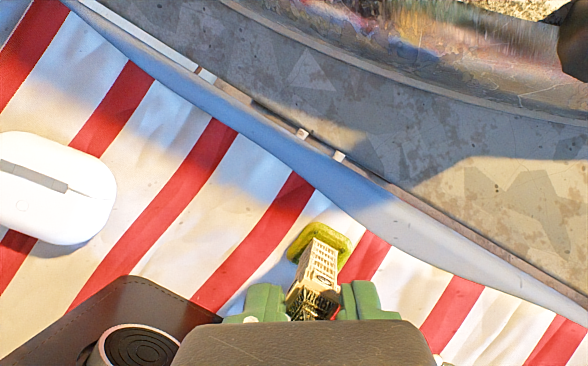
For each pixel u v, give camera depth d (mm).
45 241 227
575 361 230
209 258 240
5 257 250
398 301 234
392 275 232
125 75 230
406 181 238
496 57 182
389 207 230
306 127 239
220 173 233
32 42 231
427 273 231
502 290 230
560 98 195
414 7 176
